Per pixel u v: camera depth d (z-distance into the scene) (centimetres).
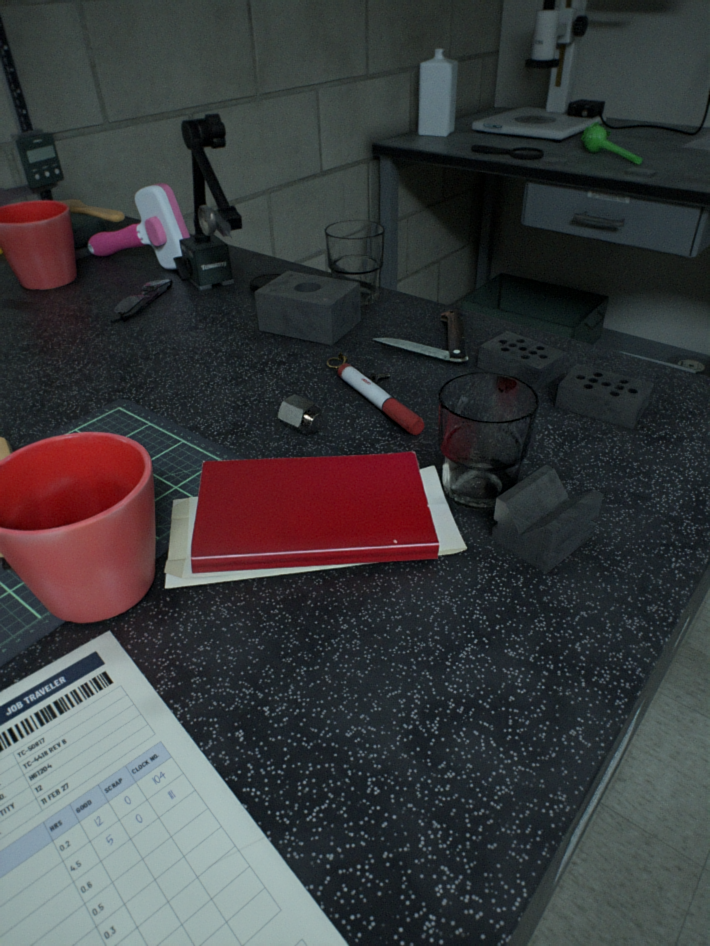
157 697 41.0
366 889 32.3
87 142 127.0
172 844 34.1
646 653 42.9
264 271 98.3
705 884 114.0
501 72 225.9
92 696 41.1
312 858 33.5
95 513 49.6
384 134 193.0
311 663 42.8
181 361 76.2
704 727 137.3
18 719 40.0
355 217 196.2
